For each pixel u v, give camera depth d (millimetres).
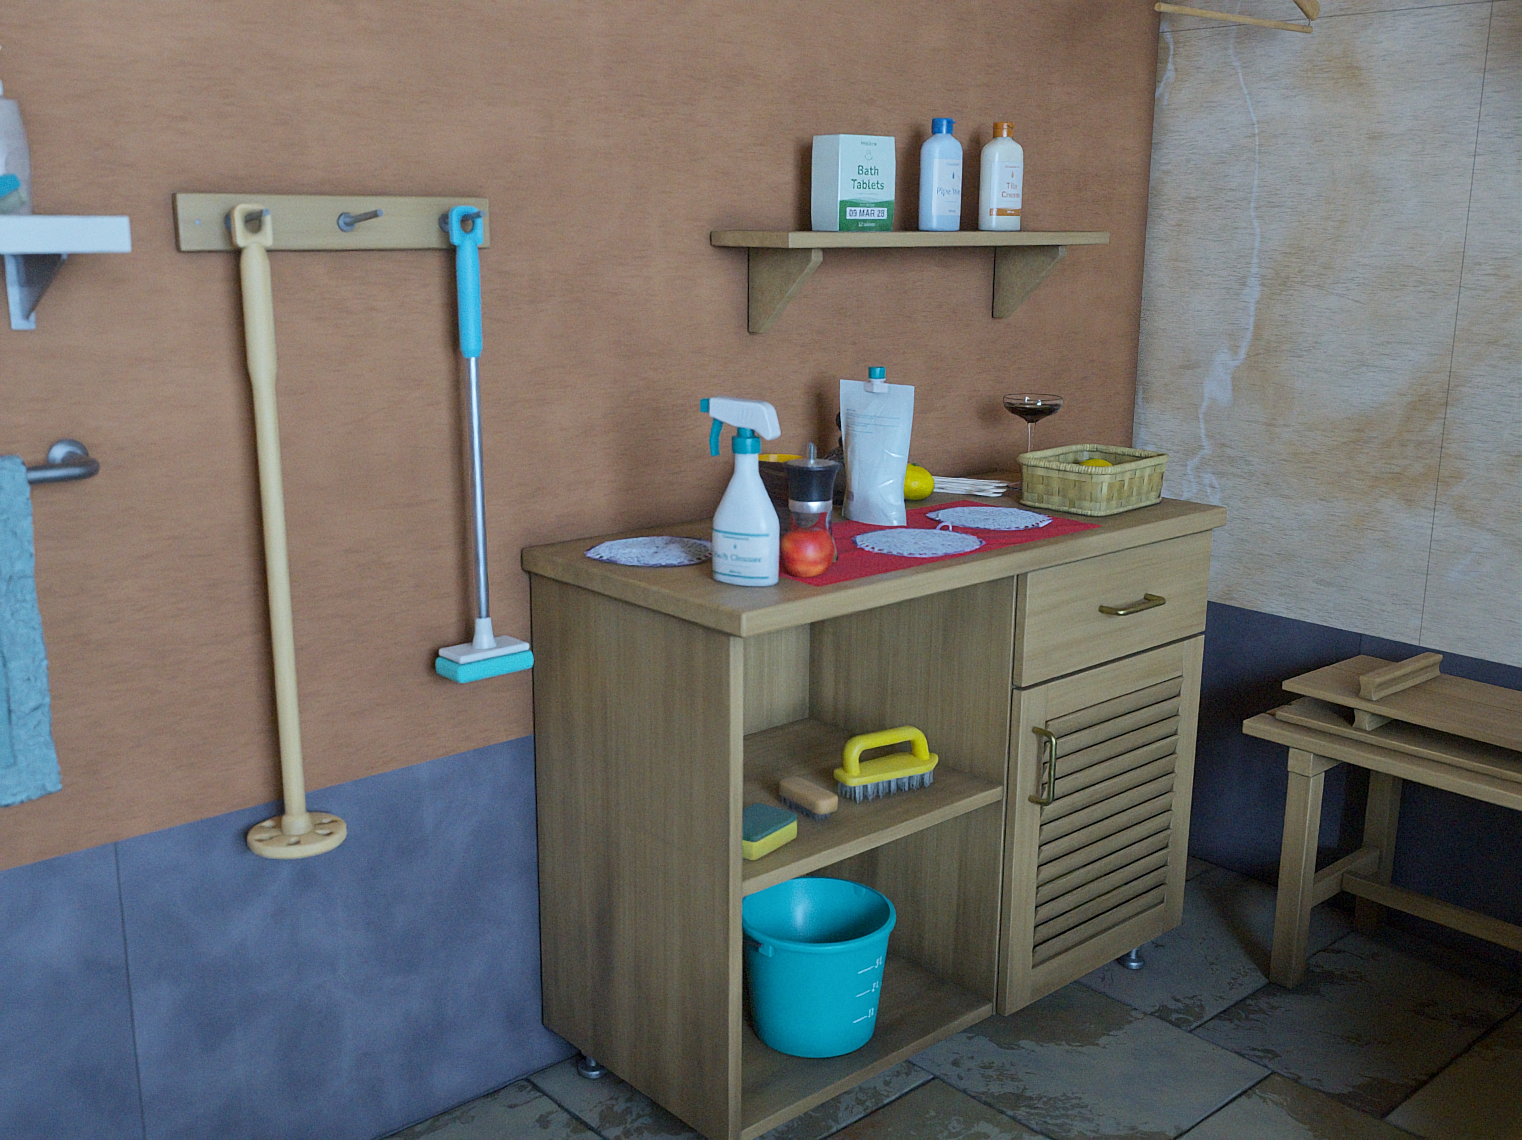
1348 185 2476
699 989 1848
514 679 2012
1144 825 2310
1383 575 2533
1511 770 2130
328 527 1793
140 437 1628
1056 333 2648
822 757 2201
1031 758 2092
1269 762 2746
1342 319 2518
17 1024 1654
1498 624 2403
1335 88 2468
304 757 1827
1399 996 2384
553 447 1986
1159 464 2285
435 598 1908
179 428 1654
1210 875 2818
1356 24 2427
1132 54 2649
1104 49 2595
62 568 1598
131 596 1652
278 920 1843
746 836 1843
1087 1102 2092
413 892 1966
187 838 1746
